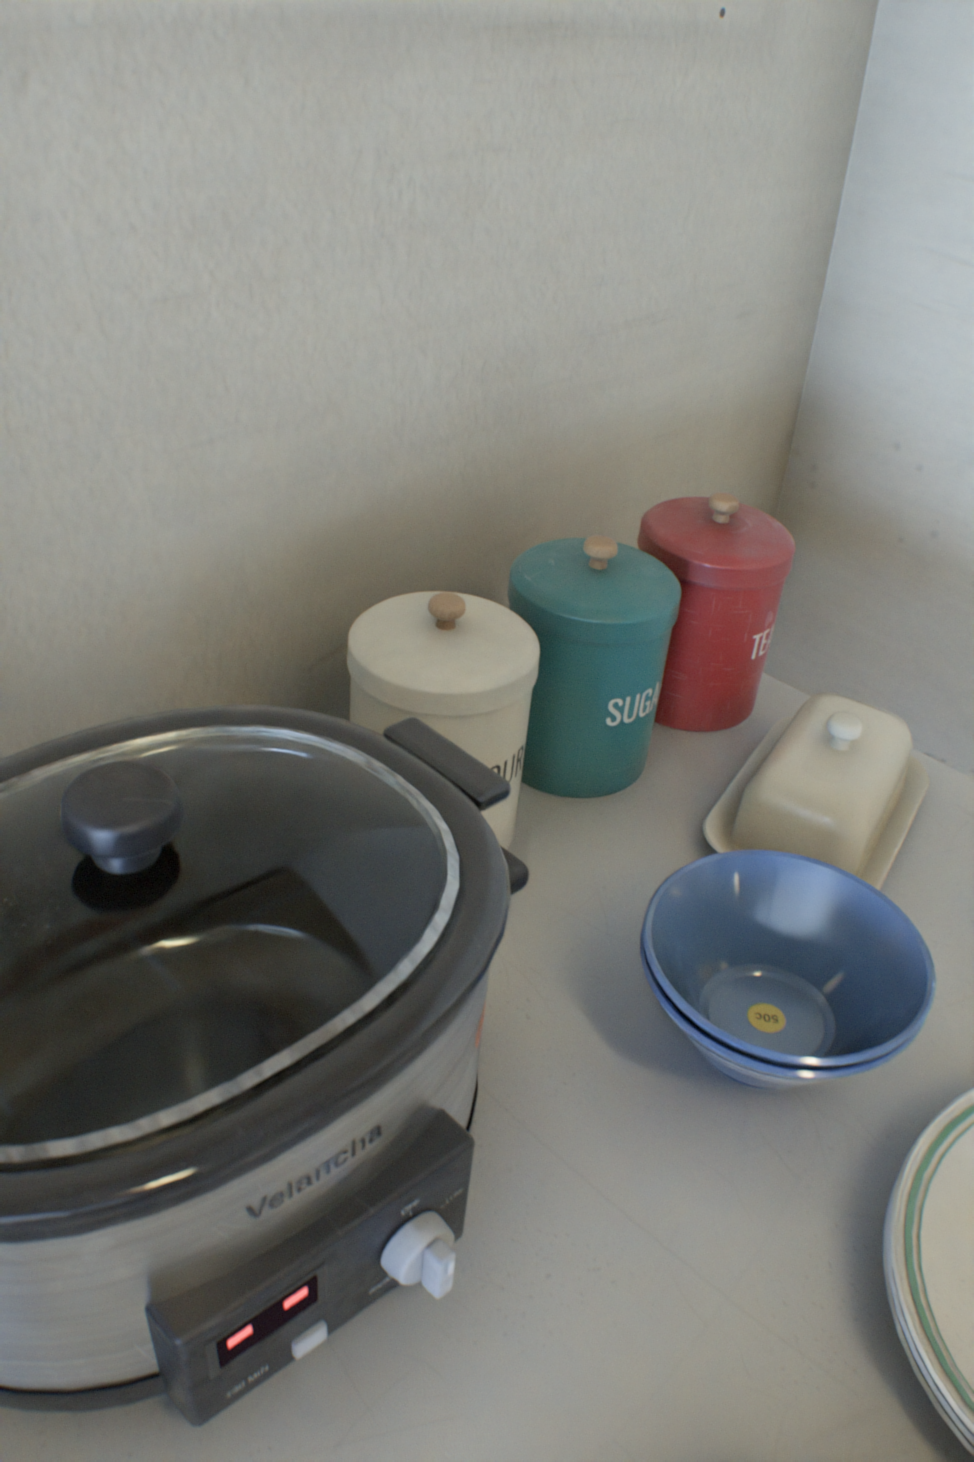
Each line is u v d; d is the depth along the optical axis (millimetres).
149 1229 389
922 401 1140
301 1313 453
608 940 717
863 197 1093
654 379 1012
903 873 785
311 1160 425
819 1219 569
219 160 612
